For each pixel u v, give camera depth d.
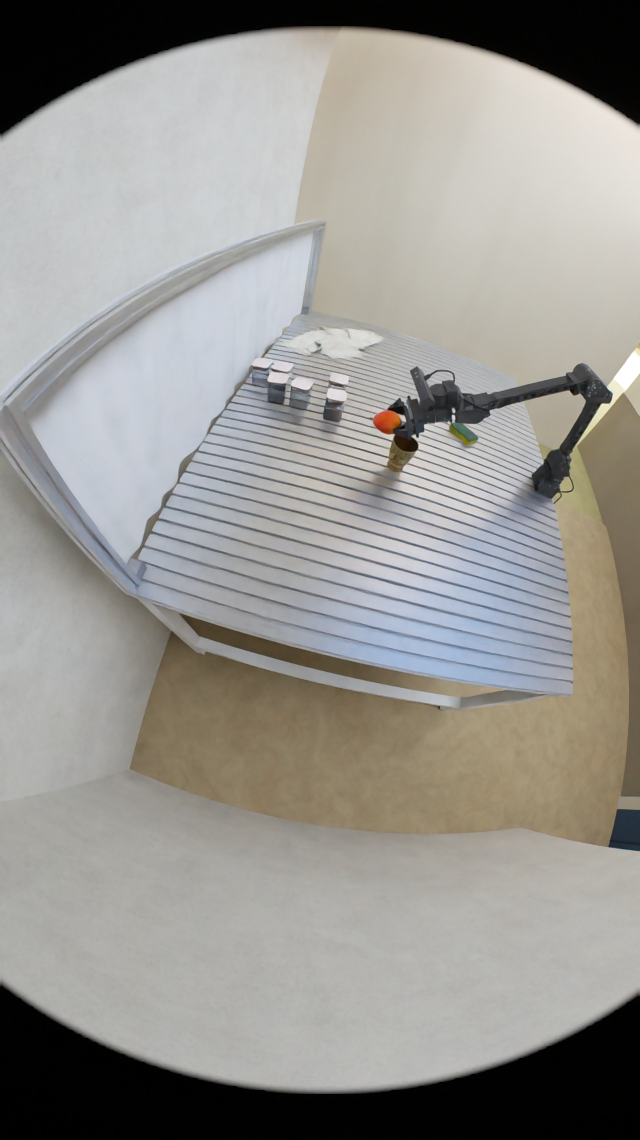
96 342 0.338
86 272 0.352
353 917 0.457
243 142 0.394
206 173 0.412
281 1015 0.113
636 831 0.977
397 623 0.799
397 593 0.835
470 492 1.045
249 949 0.281
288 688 1.482
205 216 0.555
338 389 1.036
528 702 1.602
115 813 0.672
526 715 1.564
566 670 0.805
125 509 0.667
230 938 0.302
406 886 0.644
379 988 0.193
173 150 0.258
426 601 0.838
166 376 0.661
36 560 0.538
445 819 1.262
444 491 1.023
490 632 0.826
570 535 2.267
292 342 1.317
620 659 1.825
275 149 0.535
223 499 0.880
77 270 0.328
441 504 1.000
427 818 1.260
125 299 0.367
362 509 0.935
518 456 1.203
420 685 1.578
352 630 0.774
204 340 0.748
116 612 0.948
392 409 0.875
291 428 1.043
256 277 0.848
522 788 1.359
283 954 0.284
